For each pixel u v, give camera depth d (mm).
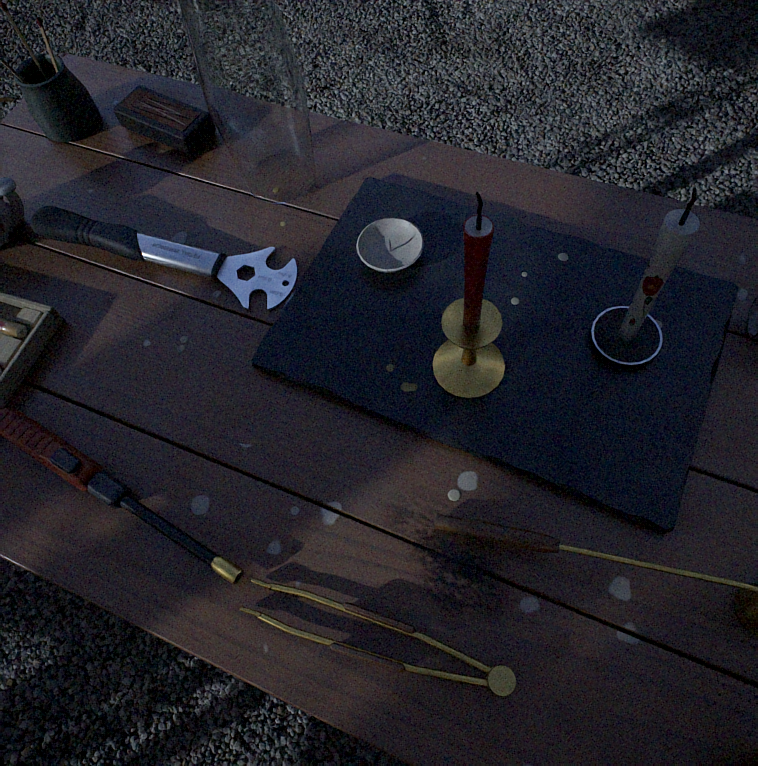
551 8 1934
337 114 1789
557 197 570
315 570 432
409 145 615
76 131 646
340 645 395
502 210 568
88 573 443
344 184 598
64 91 617
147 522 441
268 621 410
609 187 571
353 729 385
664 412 454
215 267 543
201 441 484
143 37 2031
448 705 387
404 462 463
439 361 482
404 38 1926
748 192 1544
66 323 547
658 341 472
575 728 376
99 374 520
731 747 366
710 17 1863
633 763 366
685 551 419
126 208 605
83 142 654
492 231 340
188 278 559
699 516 429
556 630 402
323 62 1905
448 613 412
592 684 387
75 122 639
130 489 460
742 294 507
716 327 483
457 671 396
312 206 588
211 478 469
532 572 420
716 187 1558
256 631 416
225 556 441
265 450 476
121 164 634
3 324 528
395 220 539
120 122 648
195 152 632
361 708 390
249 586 430
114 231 556
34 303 534
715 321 485
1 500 474
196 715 1115
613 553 422
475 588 418
